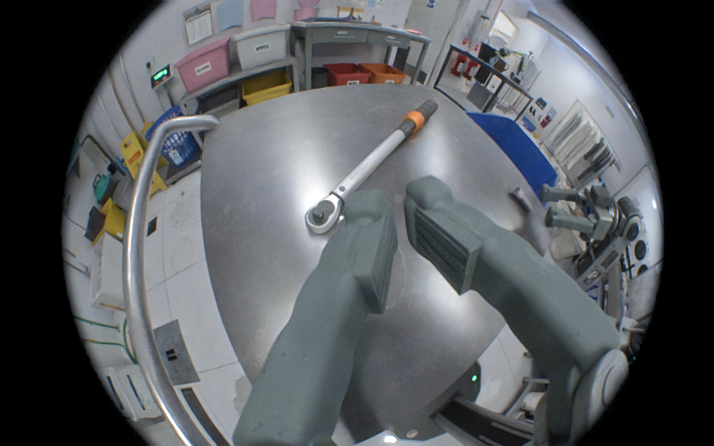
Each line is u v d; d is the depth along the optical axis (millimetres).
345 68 1366
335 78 1195
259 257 137
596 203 110
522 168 788
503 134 801
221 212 146
